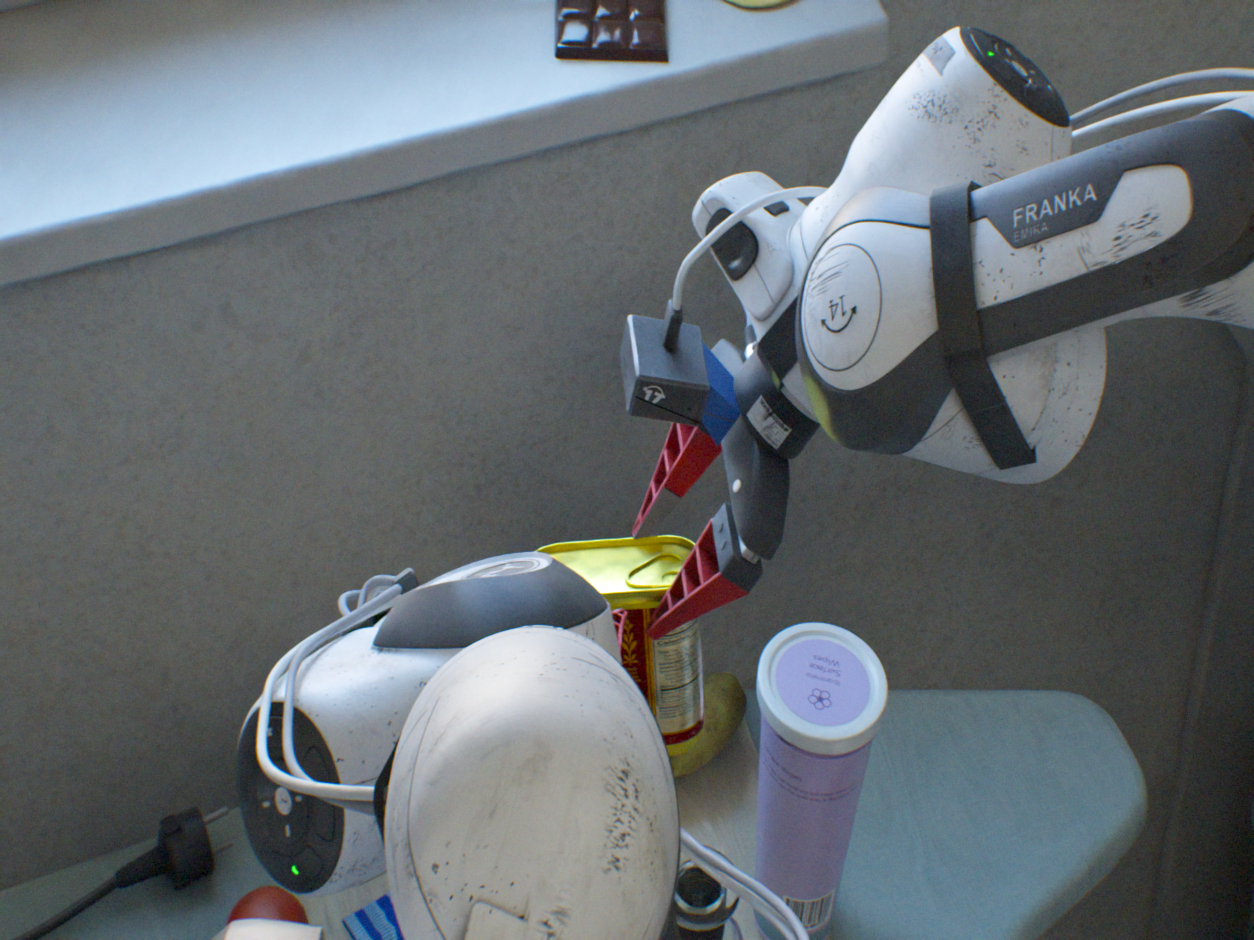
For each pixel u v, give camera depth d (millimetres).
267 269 1949
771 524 1564
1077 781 1983
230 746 2156
